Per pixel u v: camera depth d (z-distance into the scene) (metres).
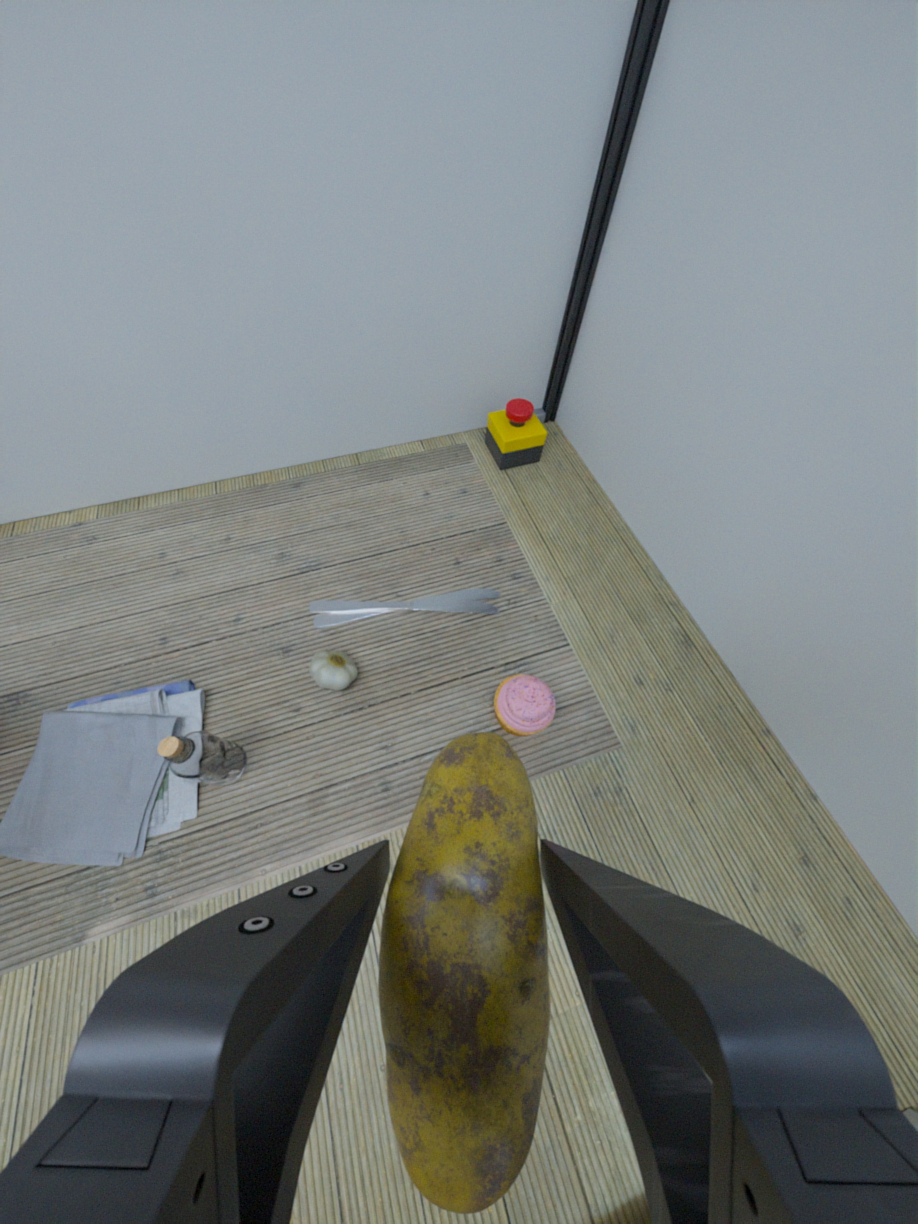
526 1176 0.273
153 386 0.463
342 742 0.410
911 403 0.257
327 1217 0.263
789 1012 0.051
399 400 0.573
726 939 0.064
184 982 0.055
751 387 0.350
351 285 0.441
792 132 0.278
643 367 0.460
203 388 0.481
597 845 0.370
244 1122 0.068
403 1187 0.270
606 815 0.382
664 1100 0.069
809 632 0.359
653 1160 0.064
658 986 0.062
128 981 0.055
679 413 0.429
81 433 0.480
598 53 0.355
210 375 0.471
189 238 0.372
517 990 0.095
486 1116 0.085
